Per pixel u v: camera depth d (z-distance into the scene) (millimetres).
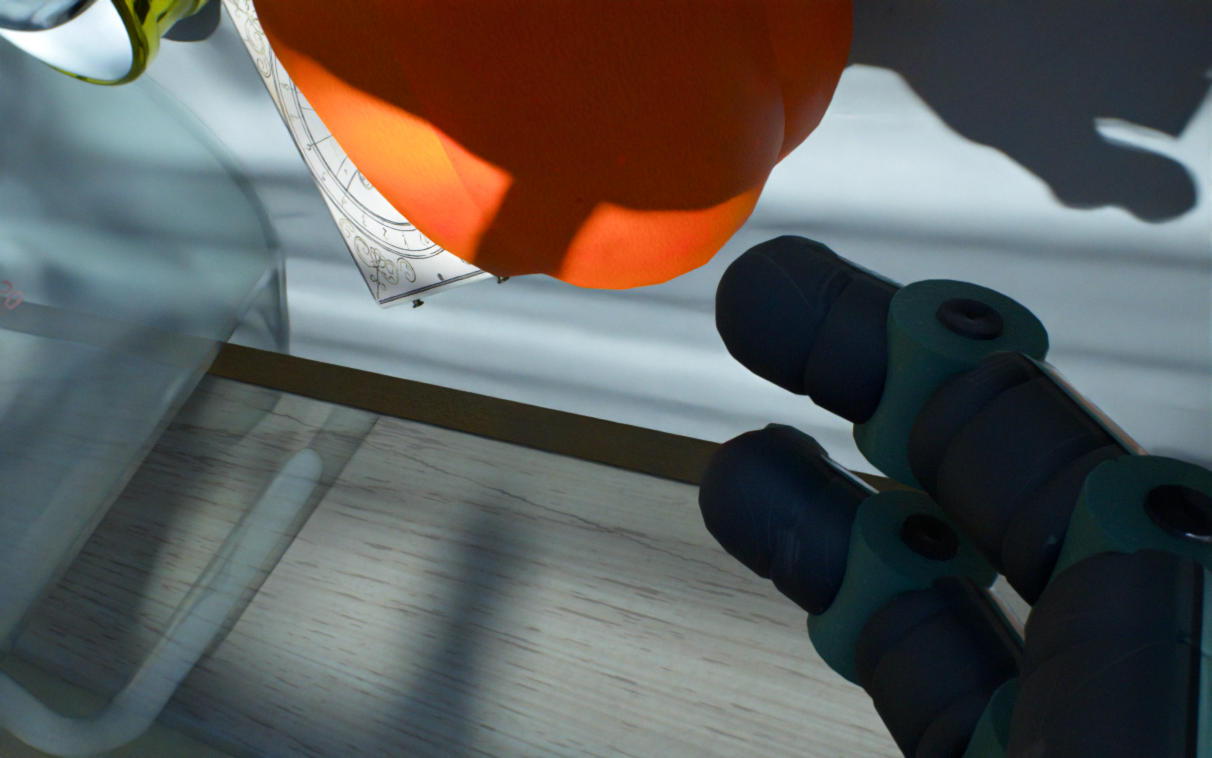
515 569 444
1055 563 116
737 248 343
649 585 420
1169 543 110
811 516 137
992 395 124
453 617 443
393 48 214
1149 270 283
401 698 431
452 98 211
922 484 129
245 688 459
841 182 308
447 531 466
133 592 509
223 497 520
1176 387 304
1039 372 125
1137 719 96
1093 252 287
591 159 213
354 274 450
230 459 532
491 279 411
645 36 202
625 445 509
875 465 134
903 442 131
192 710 463
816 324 132
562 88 203
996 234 297
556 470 463
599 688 405
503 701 416
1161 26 241
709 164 223
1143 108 255
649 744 388
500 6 196
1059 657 103
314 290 473
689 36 207
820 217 320
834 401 134
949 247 307
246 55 388
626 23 200
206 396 561
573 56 200
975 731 122
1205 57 241
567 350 419
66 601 520
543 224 228
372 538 477
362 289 455
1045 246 292
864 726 366
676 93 210
